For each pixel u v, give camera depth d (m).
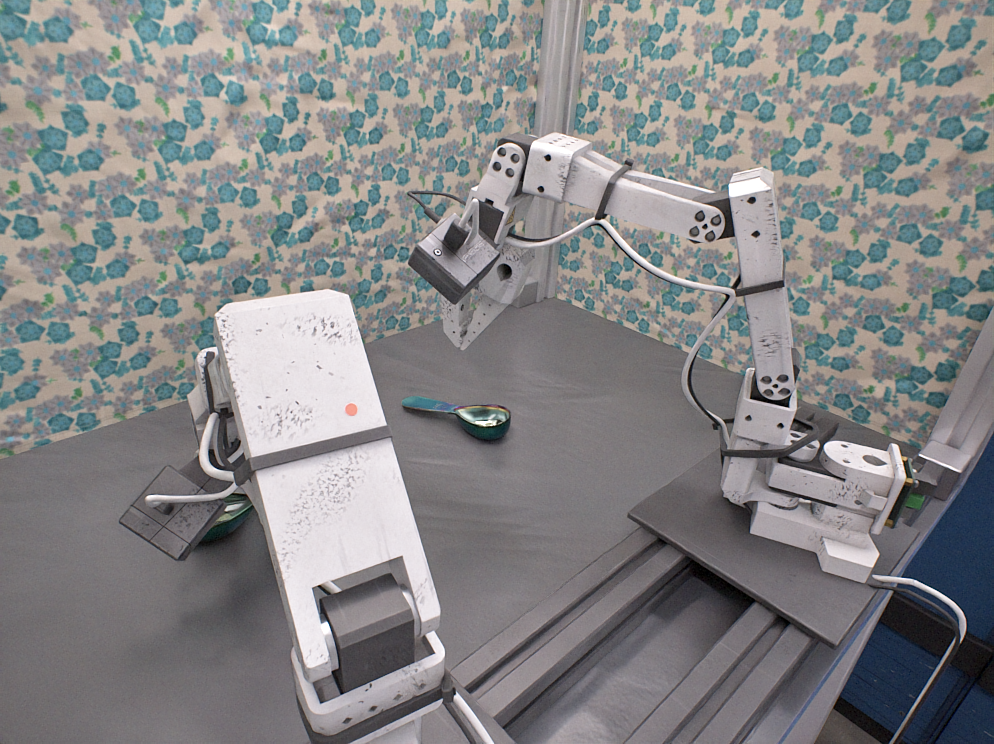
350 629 0.227
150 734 0.378
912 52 0.583
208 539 0.503
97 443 0.617
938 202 0.602
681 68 0.742
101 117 0.537
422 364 0.786
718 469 0.552
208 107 0.590
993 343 0.572
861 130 0.630
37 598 0.457
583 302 0.958
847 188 0.654
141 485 0.567
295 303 0.254
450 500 0.570
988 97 0.554
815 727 0.823
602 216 0.414
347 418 0.250
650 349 0.854
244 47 0.590
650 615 0.471
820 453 0.468
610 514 0.565
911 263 0.633
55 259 0.555
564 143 0.427
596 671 0.428
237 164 0.628
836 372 0.718
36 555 0.492
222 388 0.273
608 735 0.391
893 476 0.431
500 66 0.797
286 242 0.696
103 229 0.571
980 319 0.606
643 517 0.494
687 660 0.439
